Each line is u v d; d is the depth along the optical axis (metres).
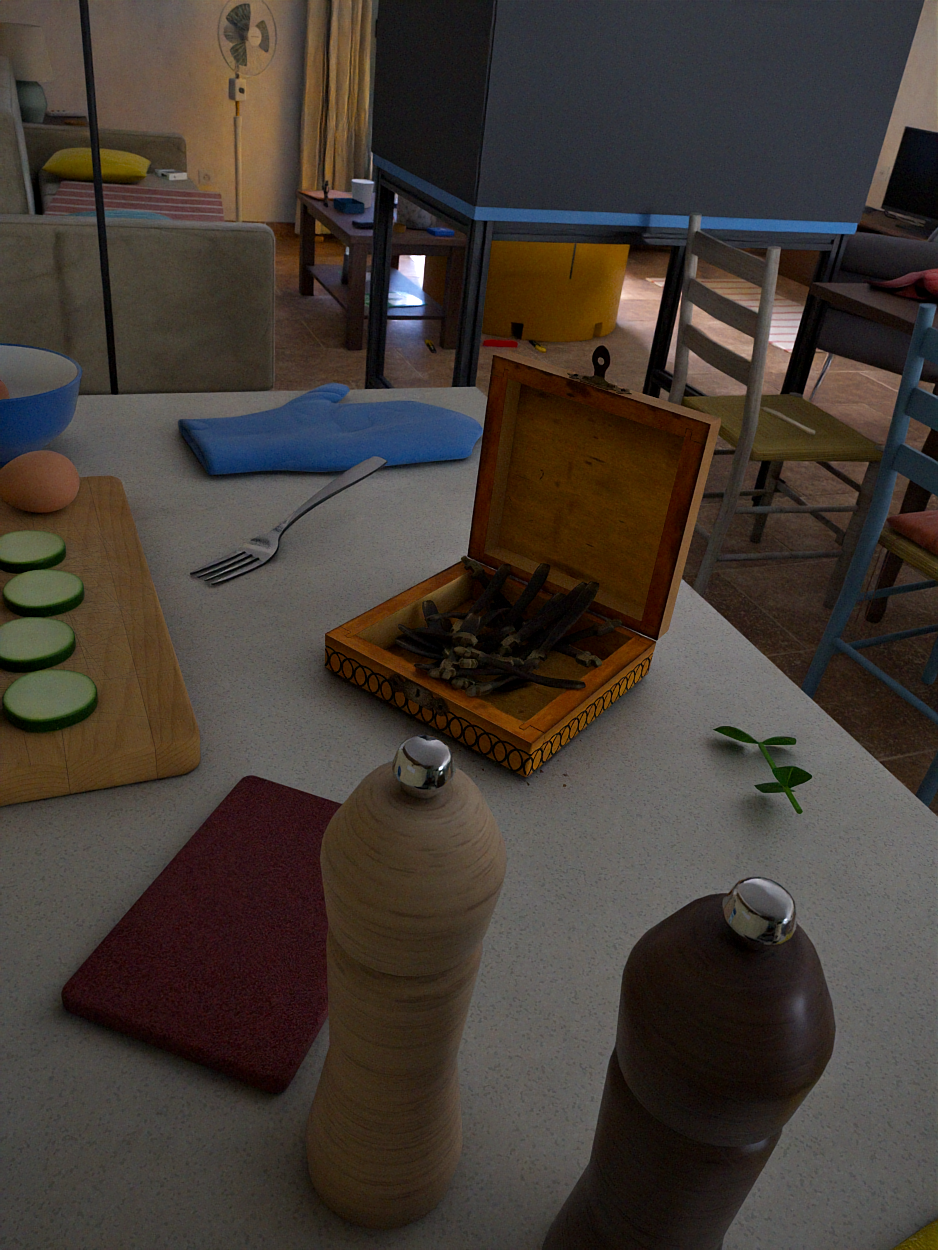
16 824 0.484
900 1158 0.385
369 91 5.706
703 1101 0.237
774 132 2.514
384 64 2.756
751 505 3.237
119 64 5.192
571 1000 0.431
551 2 2.160
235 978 0.412
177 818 0.499
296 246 5.734
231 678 0.603
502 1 2.123
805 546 3.015
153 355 3.262
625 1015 0.251
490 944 0.452
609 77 2.290
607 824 0.528
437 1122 0.329
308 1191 0.351
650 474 0.615
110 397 0.970
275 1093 0.381
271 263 3.248
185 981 0.408
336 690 0.603
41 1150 0.354
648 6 2.240
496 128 2.255
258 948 0.426
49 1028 0.394
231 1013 0.398
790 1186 0.371
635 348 4.665
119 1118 0.366
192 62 5.301
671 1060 0.237
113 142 4.668
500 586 0.674
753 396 2.283
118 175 4.316
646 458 0.613
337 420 0.934
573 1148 0.375
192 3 5.166
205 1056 0.382
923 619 2.699
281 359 3.992
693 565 2.830
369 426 0.929
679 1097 0.241
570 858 0.504
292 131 5.645
